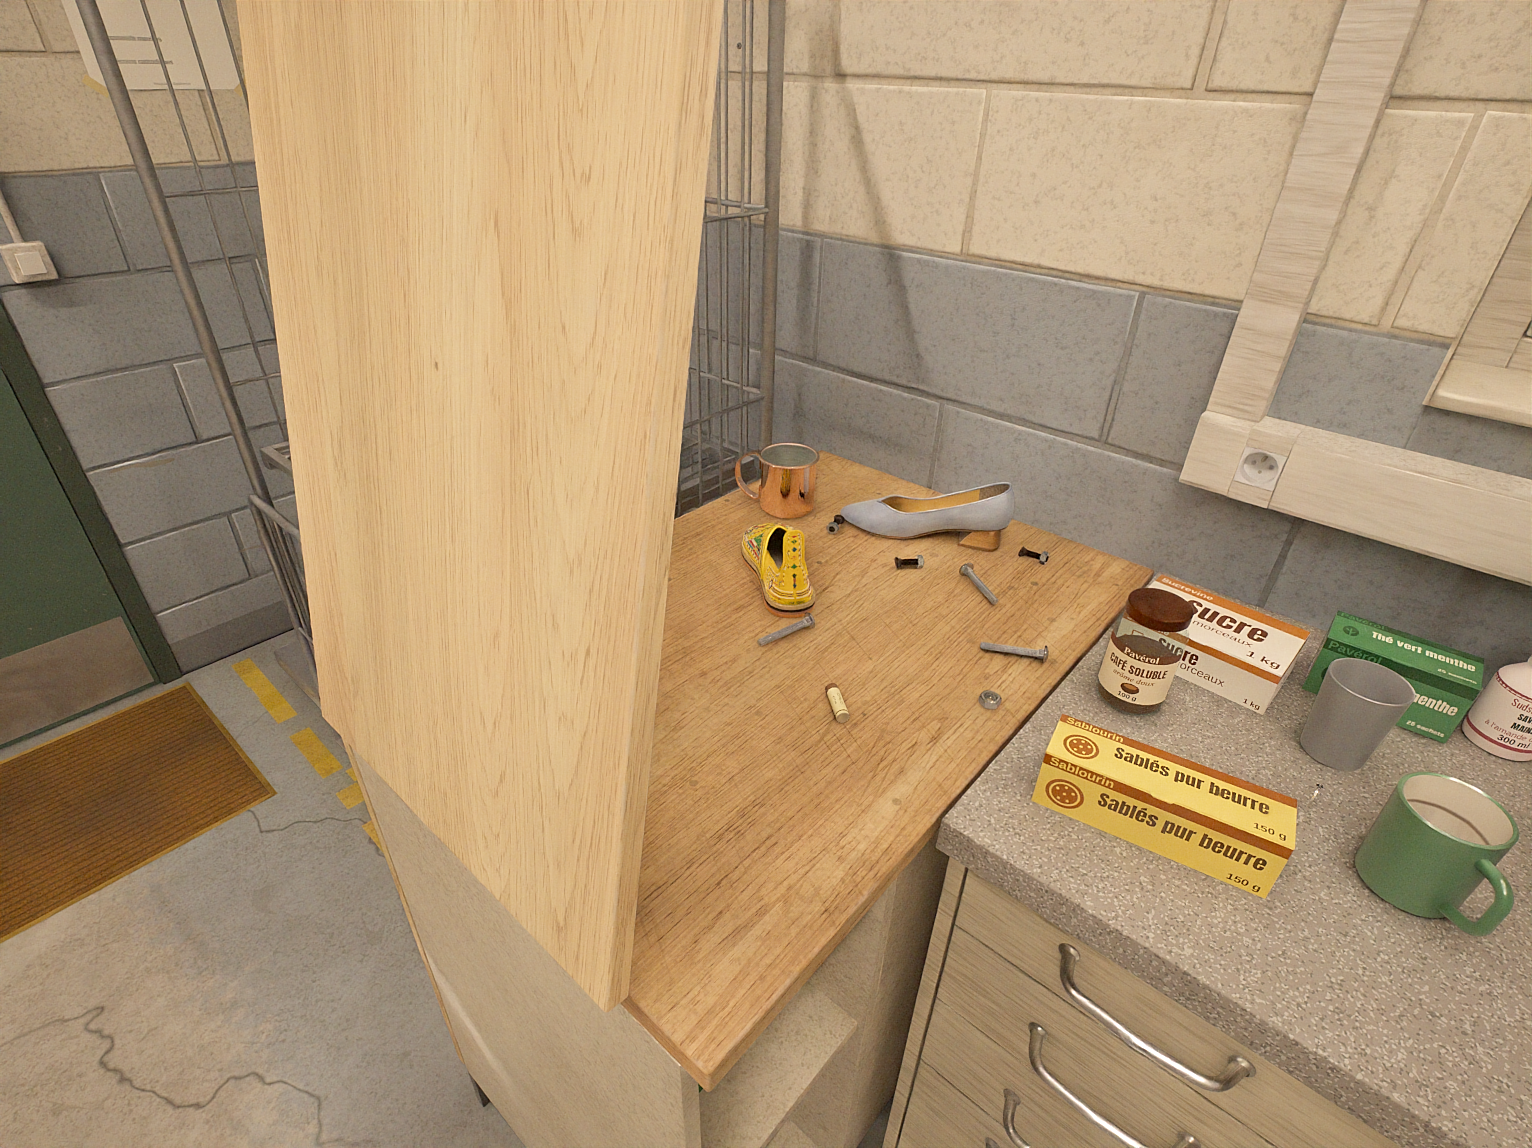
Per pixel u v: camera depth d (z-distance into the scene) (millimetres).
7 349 1710
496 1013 947
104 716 2094
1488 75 730
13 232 1642
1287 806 675
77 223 1725
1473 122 750
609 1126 796
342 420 614
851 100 1148
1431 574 910
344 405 605
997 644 949
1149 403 1040
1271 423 936
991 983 849
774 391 1471
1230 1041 667
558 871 564
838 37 1123
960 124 1060
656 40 328
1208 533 1056
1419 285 818
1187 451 1033
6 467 1787
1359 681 811
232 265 1965
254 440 2150
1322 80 779
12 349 1716
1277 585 1025
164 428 1984
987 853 715
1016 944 797
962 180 1088
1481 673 818
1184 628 805
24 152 1624
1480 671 820
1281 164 854
